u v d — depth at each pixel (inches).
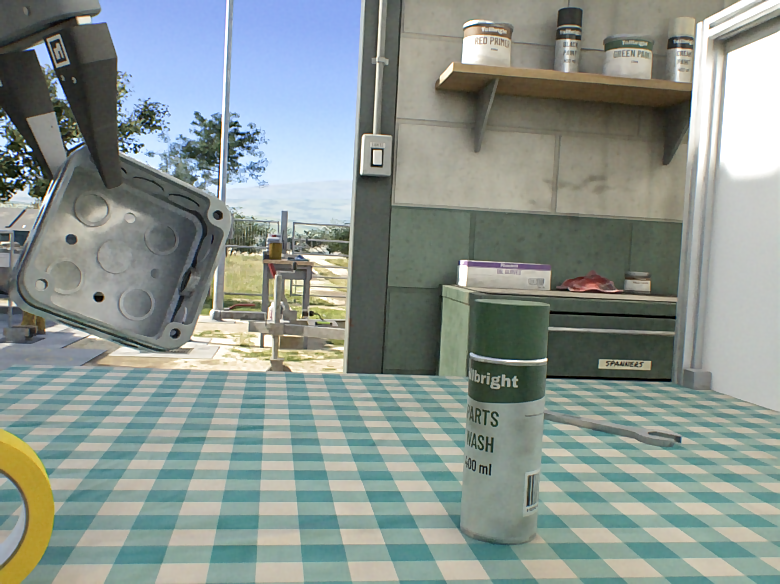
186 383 50.14
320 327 201.40
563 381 59.09
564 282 78.55
